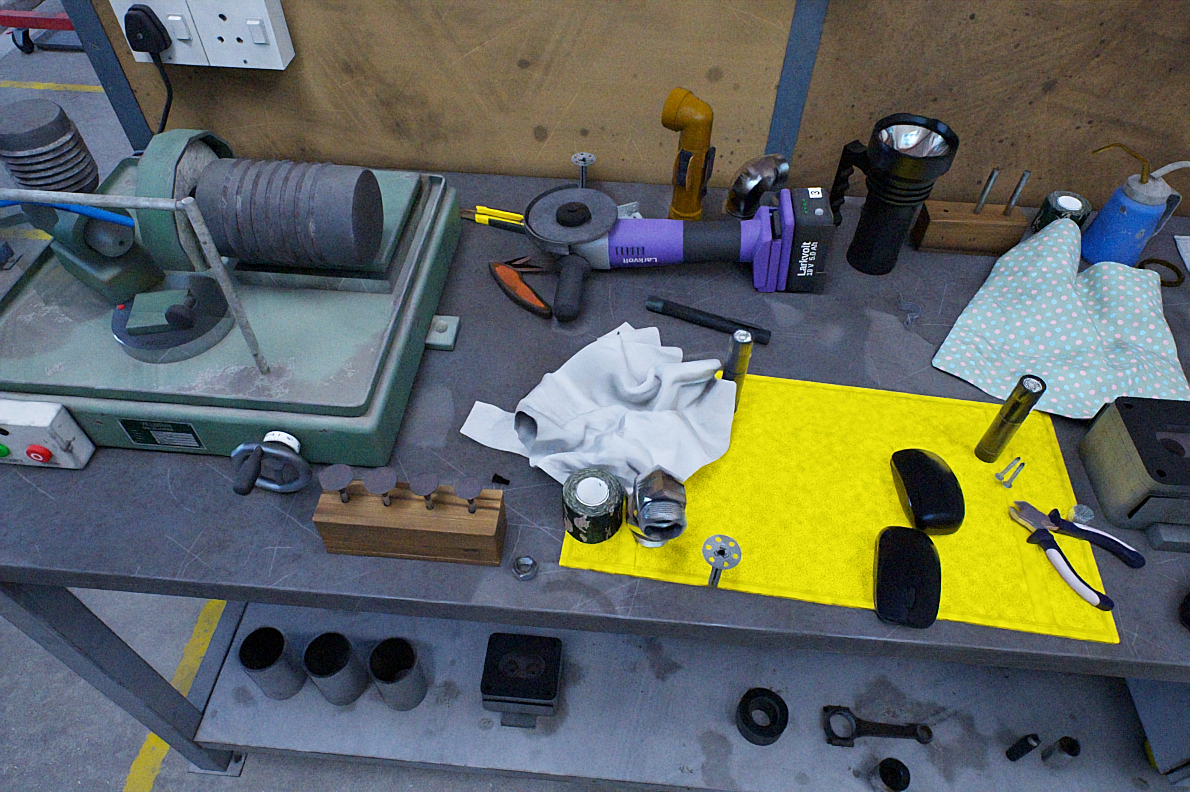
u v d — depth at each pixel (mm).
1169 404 789
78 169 749
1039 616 716
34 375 792
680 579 734
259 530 767
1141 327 958
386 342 810
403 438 845
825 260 968
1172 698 1063
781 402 882
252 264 880
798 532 770
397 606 737
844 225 1110
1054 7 943
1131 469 756
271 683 1303
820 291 1016
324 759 1466
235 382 790
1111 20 949
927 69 1013
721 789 1278
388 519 709
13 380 766
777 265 975
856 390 897
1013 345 950
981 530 775
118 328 809
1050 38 971
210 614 1652
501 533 740
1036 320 948
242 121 1155
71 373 795
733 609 720
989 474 821
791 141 1104
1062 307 945
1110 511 784
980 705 1375
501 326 963
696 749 1319
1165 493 734
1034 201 1147
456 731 1332
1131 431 765
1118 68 992
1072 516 774
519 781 1447
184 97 1133
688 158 973
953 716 1362
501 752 1311
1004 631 710
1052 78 1008
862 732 1330
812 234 935
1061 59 989
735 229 974
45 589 947
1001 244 1052
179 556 747
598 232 955
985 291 1008
